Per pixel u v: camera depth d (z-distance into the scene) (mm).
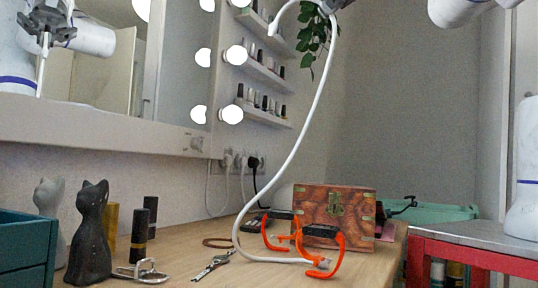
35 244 303
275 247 610
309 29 1195
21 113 444
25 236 295
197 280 418
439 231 706
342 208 643
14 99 436
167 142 693
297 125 1501
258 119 1097
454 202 1664
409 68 1795
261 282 433
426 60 1765
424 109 1751
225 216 946
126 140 599
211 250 573
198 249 574
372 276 490
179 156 775
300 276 468
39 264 311
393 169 1788
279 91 1281
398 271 898
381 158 1816
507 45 1094
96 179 601
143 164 698
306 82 1587
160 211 748
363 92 1881
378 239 751
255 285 421
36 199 418
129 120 604
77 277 379
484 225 848
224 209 908
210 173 910
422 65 1771
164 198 758
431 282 1217
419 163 1740
